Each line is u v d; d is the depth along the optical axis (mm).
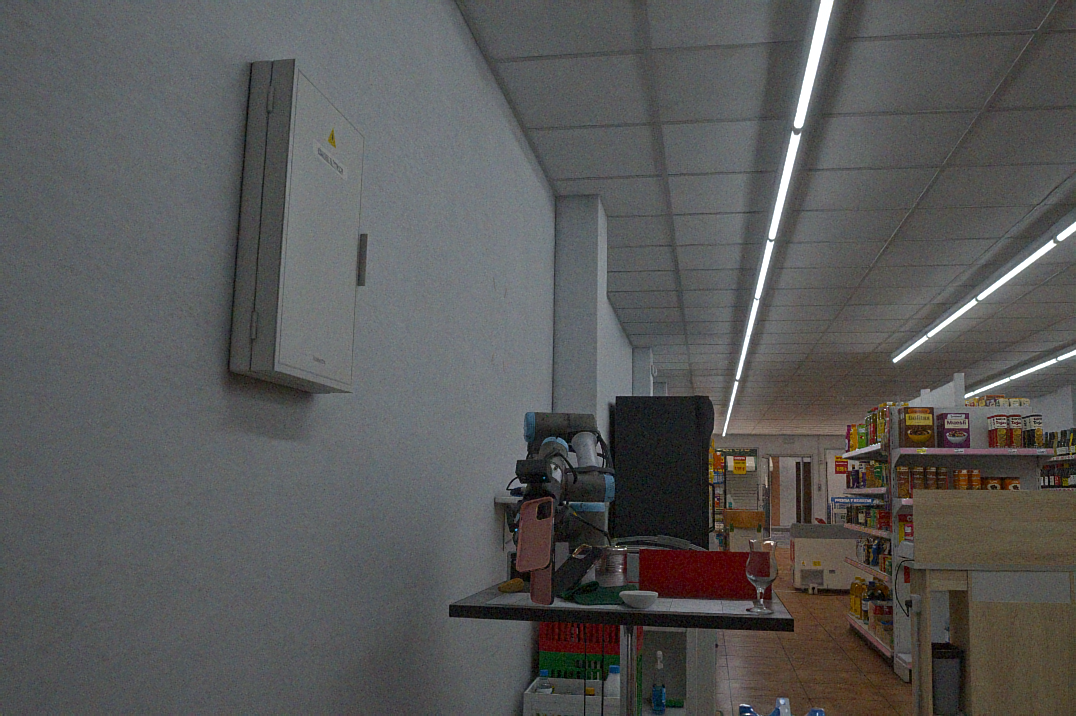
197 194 1289
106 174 1087
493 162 3123
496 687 3109
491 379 3073
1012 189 4161
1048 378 10692
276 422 1528
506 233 3321
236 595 1388
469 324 2792
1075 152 3682
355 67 1883
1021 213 4506
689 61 3012
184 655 1243
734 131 3590
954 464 6148
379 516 2009
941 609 6027
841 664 6380
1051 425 12078
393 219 2114
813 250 5310
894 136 3590
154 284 1186
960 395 6254
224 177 1363
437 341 2457
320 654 1690
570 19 2757
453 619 2588
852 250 5286
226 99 1368
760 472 20650
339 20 1799
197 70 1287
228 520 1368
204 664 1293
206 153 1313
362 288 1920
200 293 1297
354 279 1671
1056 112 3304
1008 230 4805
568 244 4379
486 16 2749
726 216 4698
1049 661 4287
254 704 1437
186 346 1260
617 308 7105
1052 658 4287
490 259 3071
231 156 1384
